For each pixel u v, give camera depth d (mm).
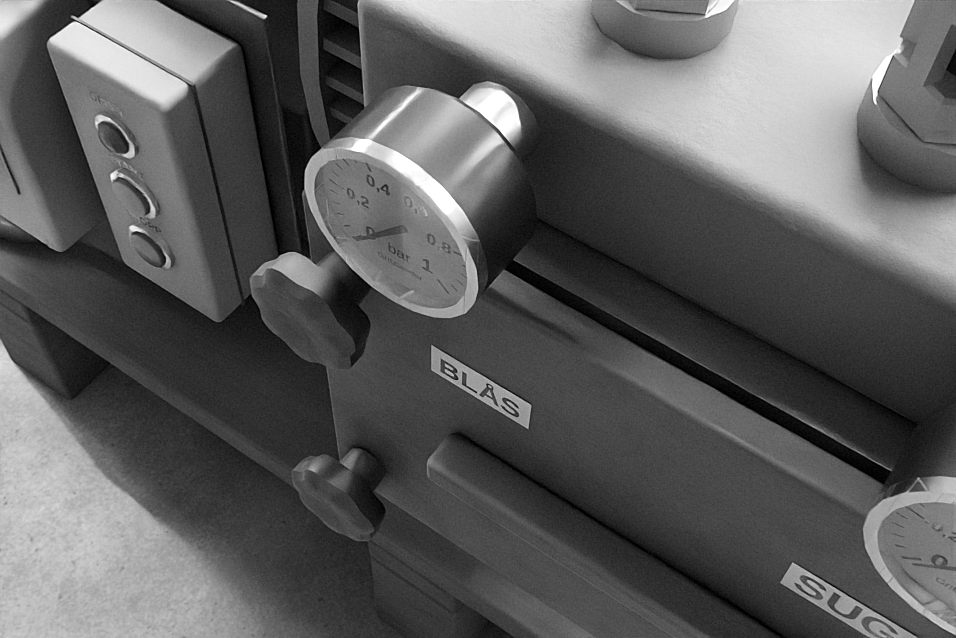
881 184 270
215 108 519
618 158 285
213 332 677
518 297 314
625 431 318
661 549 353
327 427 643
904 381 280
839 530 290
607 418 319
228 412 646
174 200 543
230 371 662
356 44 463
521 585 441
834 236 263
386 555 629
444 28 297
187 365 663
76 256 706
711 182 273
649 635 403
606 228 307
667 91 285
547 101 287
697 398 297
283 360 667
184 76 500
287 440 638
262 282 332
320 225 294
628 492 341
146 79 498
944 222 264
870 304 269
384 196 268
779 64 292
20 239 700
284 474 637
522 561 424
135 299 689
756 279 286
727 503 312
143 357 665
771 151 275
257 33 503
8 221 701
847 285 269
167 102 492
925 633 299
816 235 265
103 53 507
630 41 291
